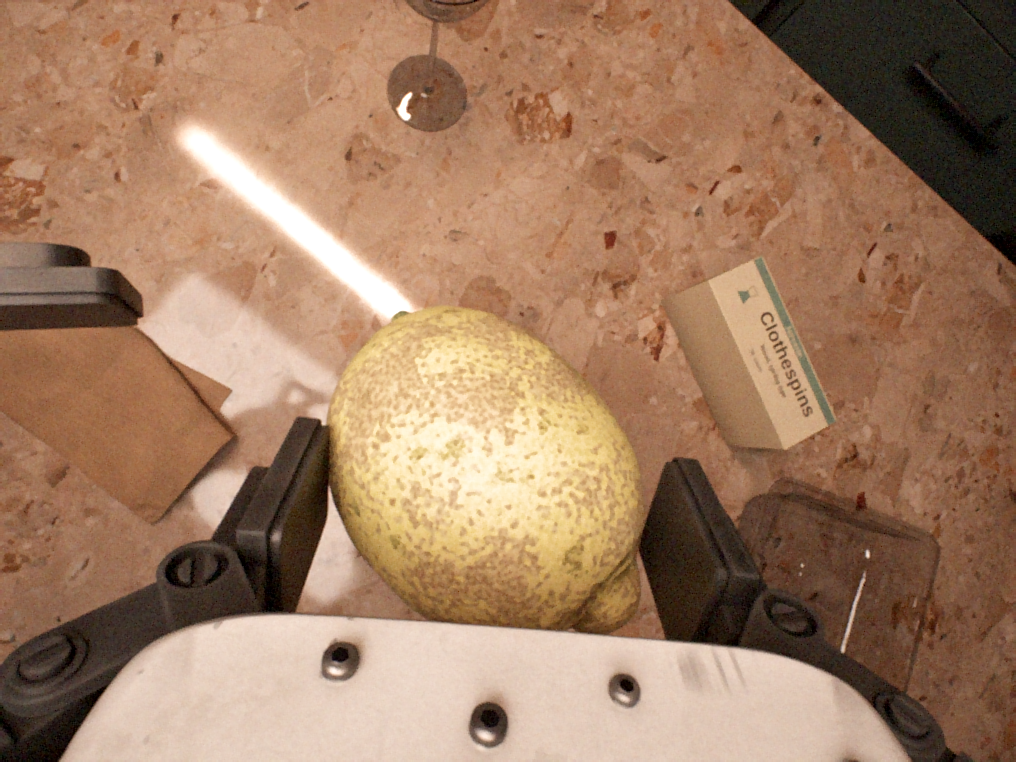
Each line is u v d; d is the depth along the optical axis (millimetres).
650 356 549
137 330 457
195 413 448
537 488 123
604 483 130
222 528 113
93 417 442
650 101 569
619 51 566
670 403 549
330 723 64
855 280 599
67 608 441
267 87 498
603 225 549
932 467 600
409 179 516
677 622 128
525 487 122
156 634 92
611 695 71
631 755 66
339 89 510
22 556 438
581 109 554
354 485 134
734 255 574
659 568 141
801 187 595
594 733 67
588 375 535
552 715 68
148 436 441
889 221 613
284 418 481
